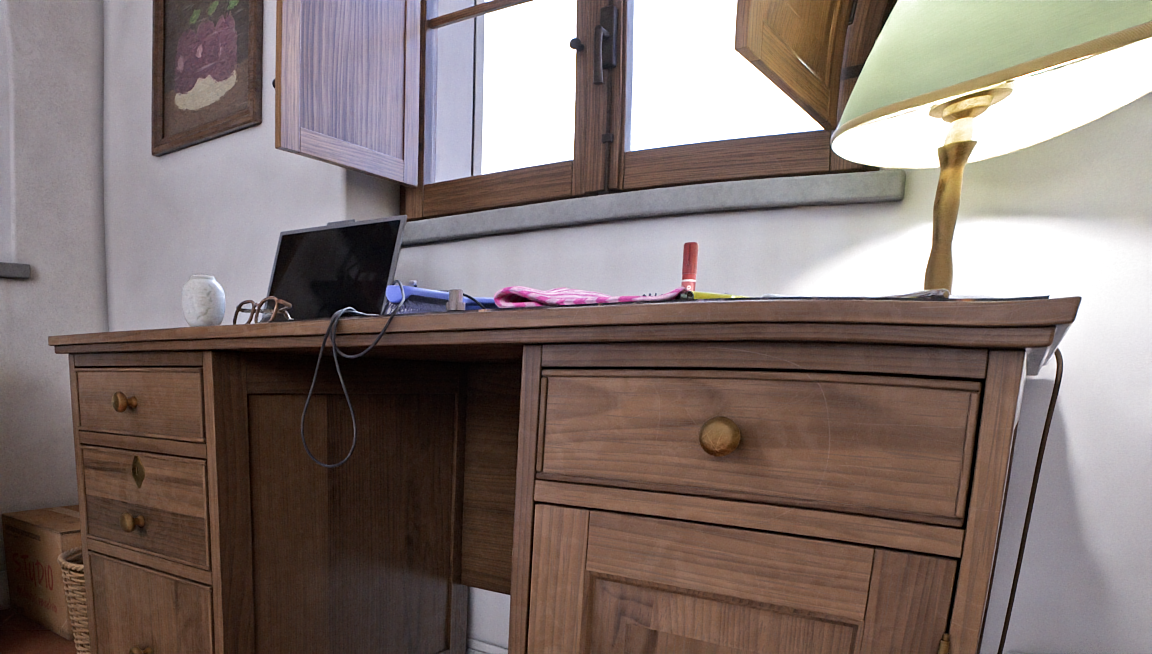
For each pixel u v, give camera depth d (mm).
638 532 704
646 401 679
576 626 761
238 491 1135
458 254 1565
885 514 569
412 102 1702
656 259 1310
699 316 614
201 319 1058
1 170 2168
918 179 1035
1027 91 893
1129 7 715
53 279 2287
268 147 1863
